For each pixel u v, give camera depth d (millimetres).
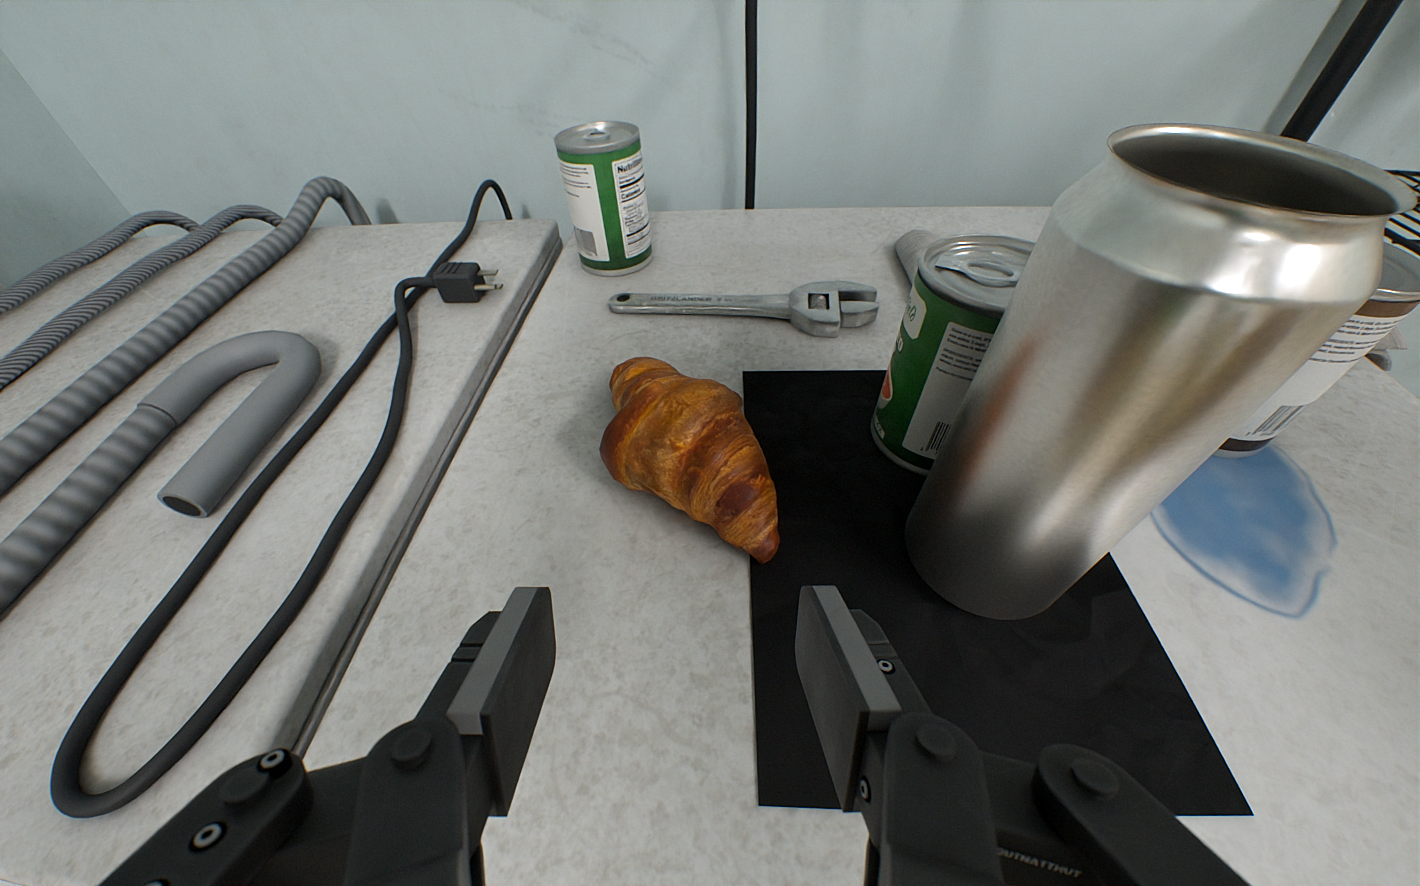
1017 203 601
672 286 408
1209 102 504
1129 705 181
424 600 228
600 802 172
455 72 542
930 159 574
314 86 559
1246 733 172
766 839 162
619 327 371
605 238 399
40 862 168
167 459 306
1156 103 511
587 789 175
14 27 519
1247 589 209
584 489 268
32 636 229
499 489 271
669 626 214
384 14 506
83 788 185
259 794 58
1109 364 115
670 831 165
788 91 535
